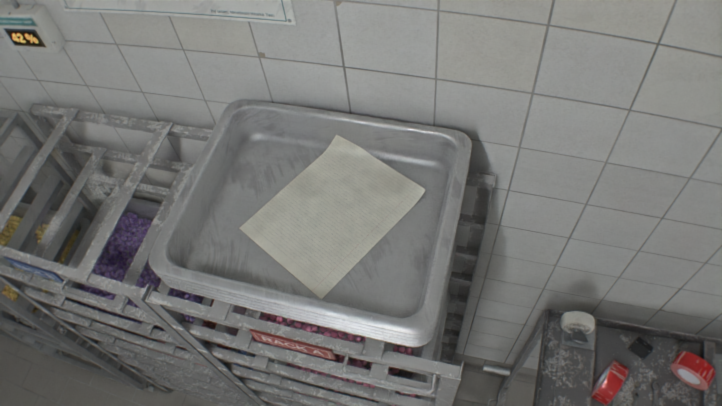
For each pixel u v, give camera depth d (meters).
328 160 1.228
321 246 1.107
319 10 1.028
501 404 2.472
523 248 1.569
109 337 1.879
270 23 1.089
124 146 1.693
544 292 1.769
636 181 1.187
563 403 1.483
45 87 1.518
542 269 1.643
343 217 1.141
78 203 1.993
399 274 1.060
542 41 0.947
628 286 1.591
